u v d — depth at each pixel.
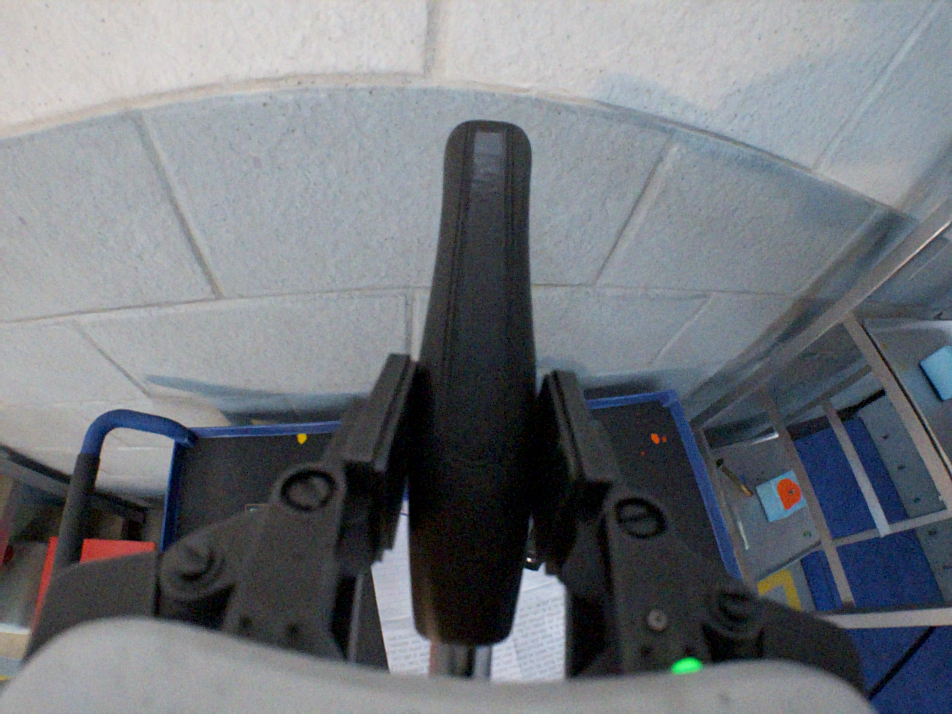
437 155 0.252
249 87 0.182
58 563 0.238
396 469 0.073
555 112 0.234
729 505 0.676
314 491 0.056
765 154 0.274
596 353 0.543
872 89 0.208
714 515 0.487
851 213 0.344
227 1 0.135
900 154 0.264
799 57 0.191
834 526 1.200
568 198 0.302
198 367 0.408
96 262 0.246
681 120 0.243
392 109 0.216
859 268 0.454
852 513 1.247
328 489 0.058
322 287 0.343
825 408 0.878
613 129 0.248
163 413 0.486
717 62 0.200
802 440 1.441
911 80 0.193
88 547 0.572
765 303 0.501
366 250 0.316
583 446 0.067
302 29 0.160
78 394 0.400
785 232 0.366
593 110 0.236
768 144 0.261
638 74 0.210
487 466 0.081
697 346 0.584
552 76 0.210
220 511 0.402
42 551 0.579
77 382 0.377
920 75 0.187
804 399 1.161
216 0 0.133
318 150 0.229
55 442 0.509
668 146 0.267
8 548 0.527
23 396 0.373
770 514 0.867
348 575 0.061
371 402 0.073
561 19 0.177
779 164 0.284
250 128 0.202
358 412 0.082
